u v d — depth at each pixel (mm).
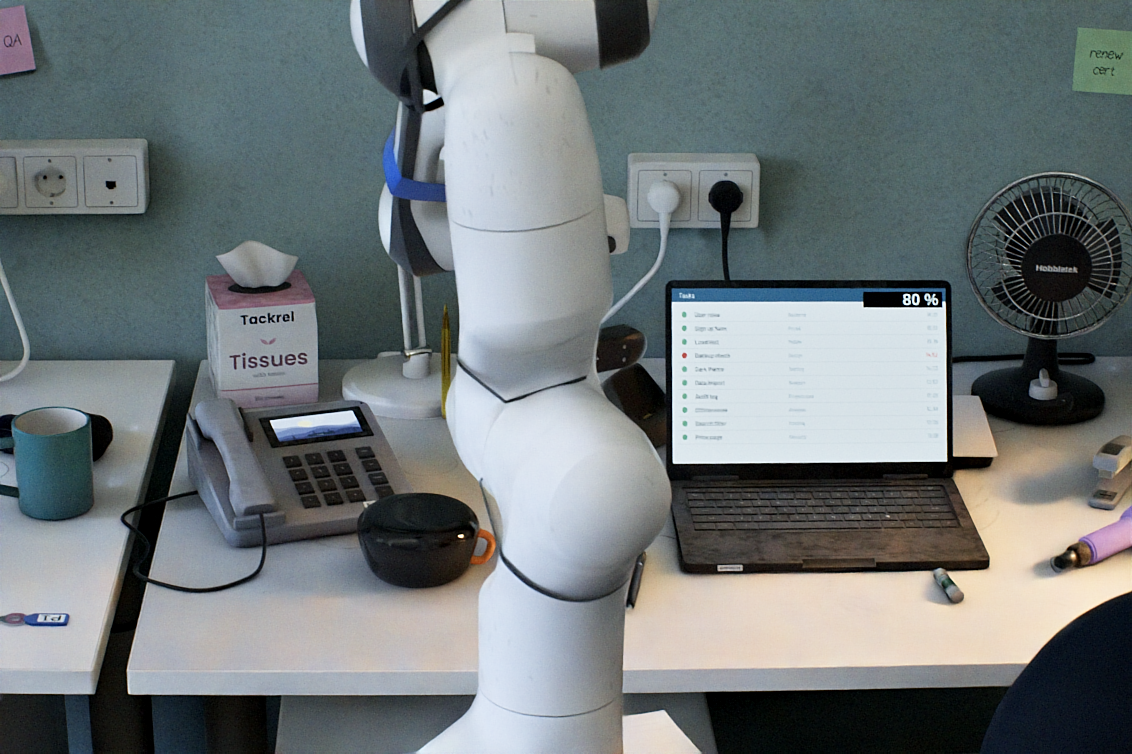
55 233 2970
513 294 1754
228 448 2538
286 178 2960
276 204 2970
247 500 2480
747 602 2393
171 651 2279
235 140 2940
